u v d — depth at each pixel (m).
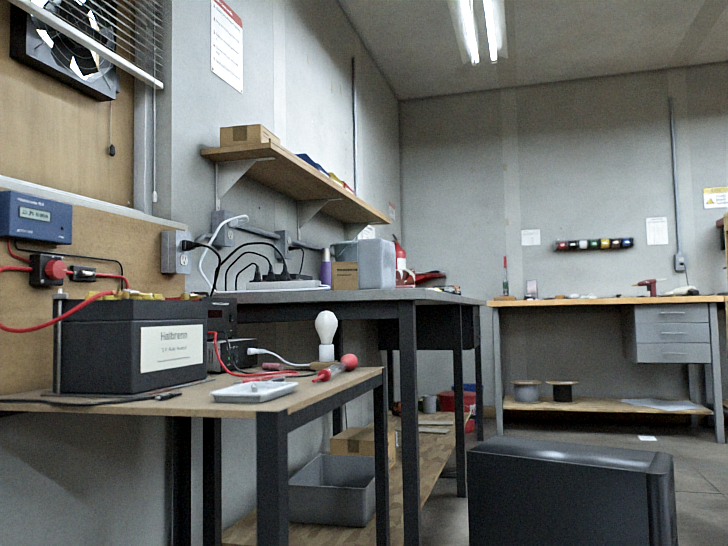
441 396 3.967
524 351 4.414
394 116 4.633
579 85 4.428
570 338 4.332
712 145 4.156
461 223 4.605
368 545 1.614
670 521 1.198
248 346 1.474
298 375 1.237
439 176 4.676
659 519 1.172
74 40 1.343
